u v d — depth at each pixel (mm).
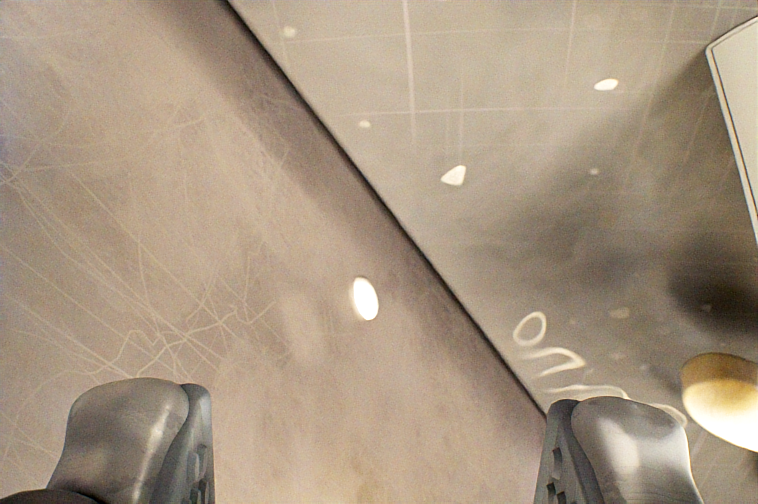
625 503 84
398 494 327
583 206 347
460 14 282
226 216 275
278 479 263
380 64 299
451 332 413
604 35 286
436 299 407
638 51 290
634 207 346
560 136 320
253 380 265
